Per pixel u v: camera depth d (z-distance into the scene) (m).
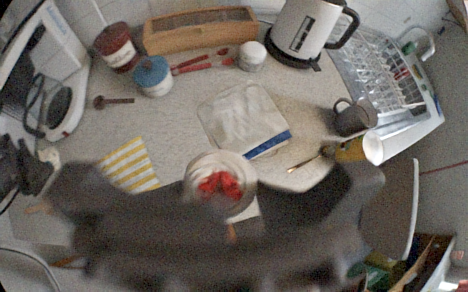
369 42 0.555
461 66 0.371
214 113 0.351
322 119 0.404
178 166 0.329
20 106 0.157
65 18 0.164
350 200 0.051
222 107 0.356
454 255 0.400
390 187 0.708
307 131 0.390
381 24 0.519
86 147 0.297
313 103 0.410
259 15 0.462
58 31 0.145
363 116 0.371
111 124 0.321
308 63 0.416
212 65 0.374
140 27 0.368
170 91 0.359
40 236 0.194
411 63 0.650
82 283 0.220
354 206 0.055
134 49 0.322
